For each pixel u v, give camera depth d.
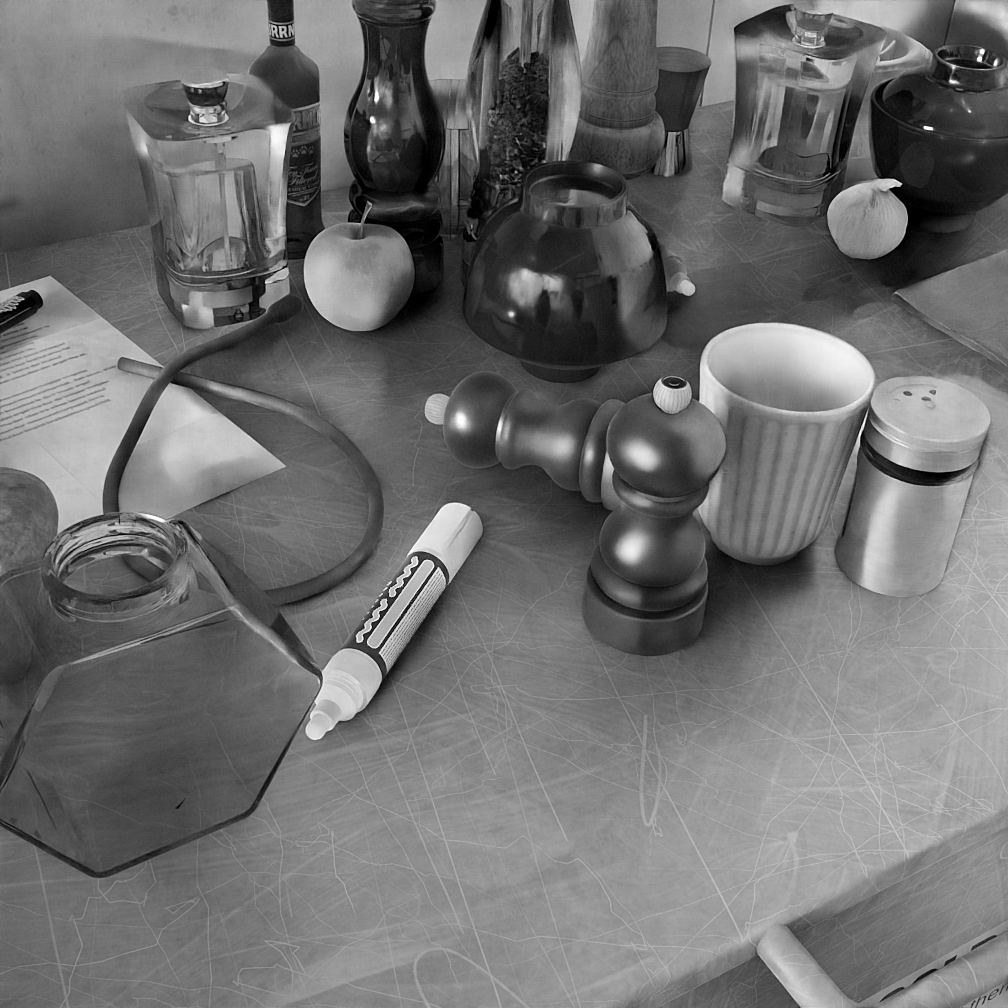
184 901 0.496
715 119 1.069
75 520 0.657
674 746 0.563
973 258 0.909
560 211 0.702
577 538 0.665
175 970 0.474
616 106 0.900
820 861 0.521
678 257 0.847
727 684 0.592
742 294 0.859
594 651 0.604
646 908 0.502
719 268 0.884
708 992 0.509
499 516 0.675
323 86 0.989
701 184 0.979
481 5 1.018
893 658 0.610
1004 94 0.882
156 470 0.691
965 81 0.879
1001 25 1.013
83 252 0.860
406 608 0.591
